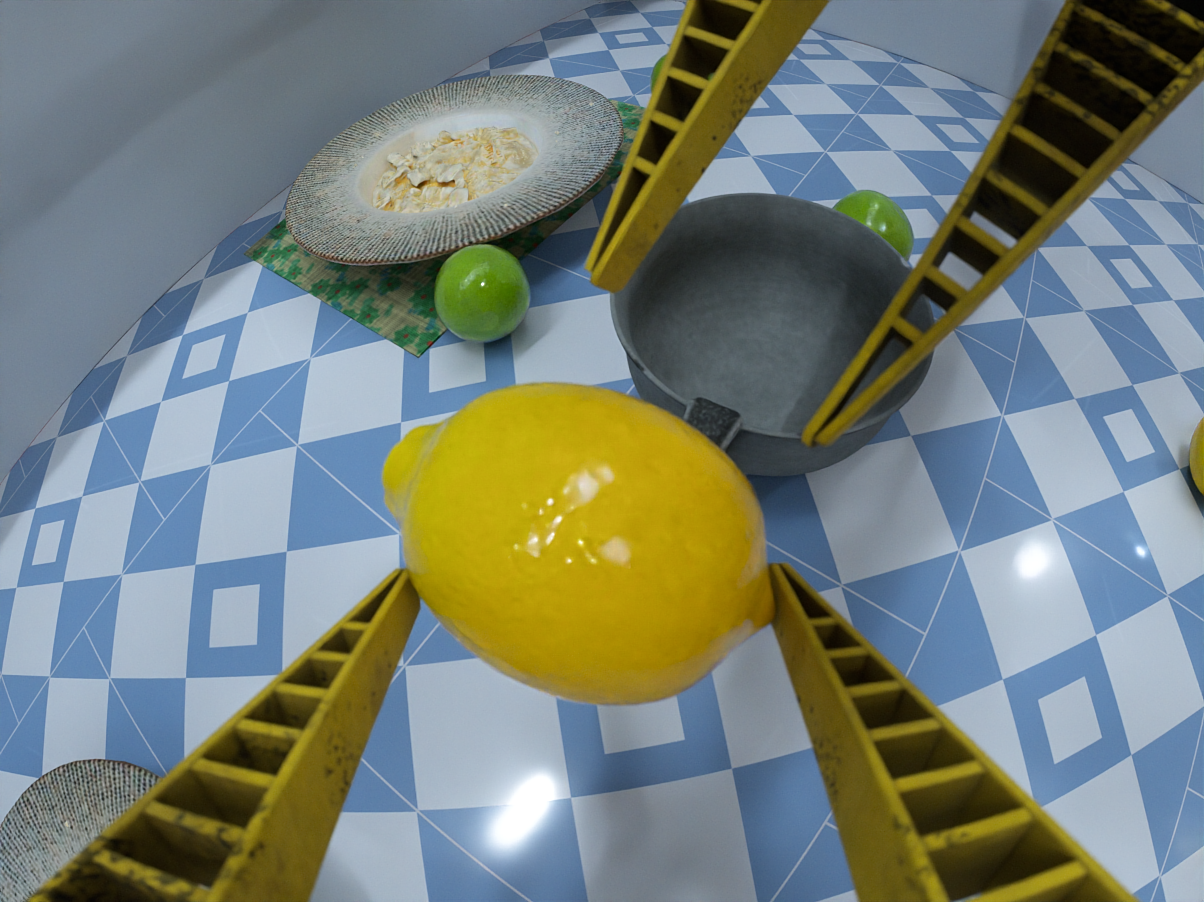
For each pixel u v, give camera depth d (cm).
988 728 22.2
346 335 39.6
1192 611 22.2
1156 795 17.8
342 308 40.9
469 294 32.4
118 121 34.1
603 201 44.2
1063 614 24.2
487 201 38.3
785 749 23.5
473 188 42.4
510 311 33.7
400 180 44.4
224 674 27.6
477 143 45.6
